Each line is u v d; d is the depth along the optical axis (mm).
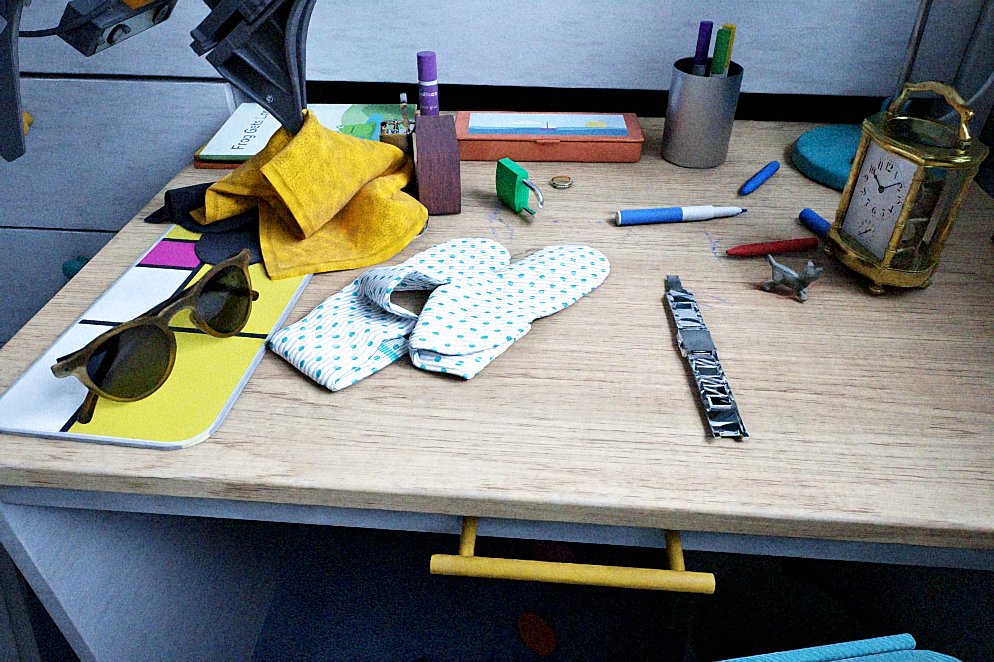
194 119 898
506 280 572
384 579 1116
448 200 662
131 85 878
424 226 639
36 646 813
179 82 873
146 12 570
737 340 523
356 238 618
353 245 618
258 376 490
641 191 715
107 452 434
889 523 396
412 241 631
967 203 696
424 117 705
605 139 750
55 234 1020
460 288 543
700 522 407
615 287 578
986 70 778
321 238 625
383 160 652
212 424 448
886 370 496
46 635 1041
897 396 475
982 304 560
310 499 423
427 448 437
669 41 797
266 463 427
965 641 680
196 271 589
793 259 613
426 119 701
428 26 808
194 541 782
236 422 455
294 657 1016
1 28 301
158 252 613
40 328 533
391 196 633
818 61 797
